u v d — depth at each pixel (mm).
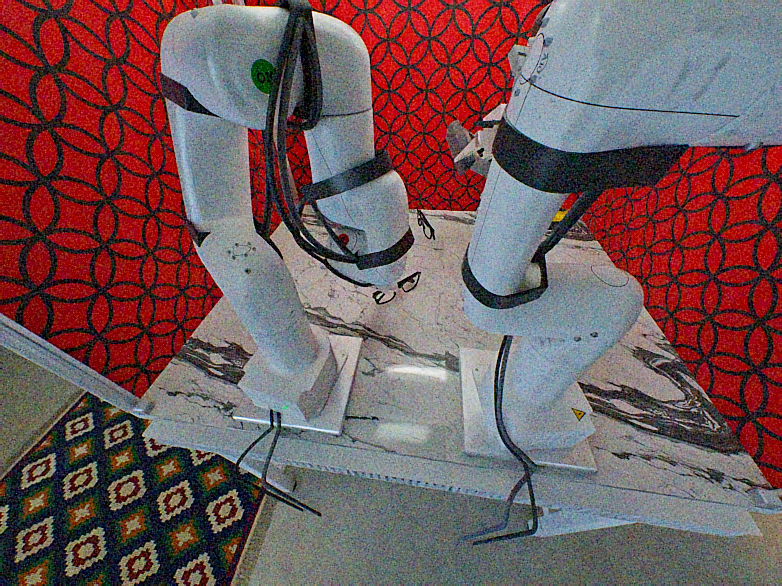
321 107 240
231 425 458
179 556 968
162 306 525
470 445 410
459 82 701
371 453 424
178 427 461
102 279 423
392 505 1054
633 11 103
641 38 105
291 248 822
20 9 320
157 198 499
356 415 463
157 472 1157
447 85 708
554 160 139
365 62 255
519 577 908
